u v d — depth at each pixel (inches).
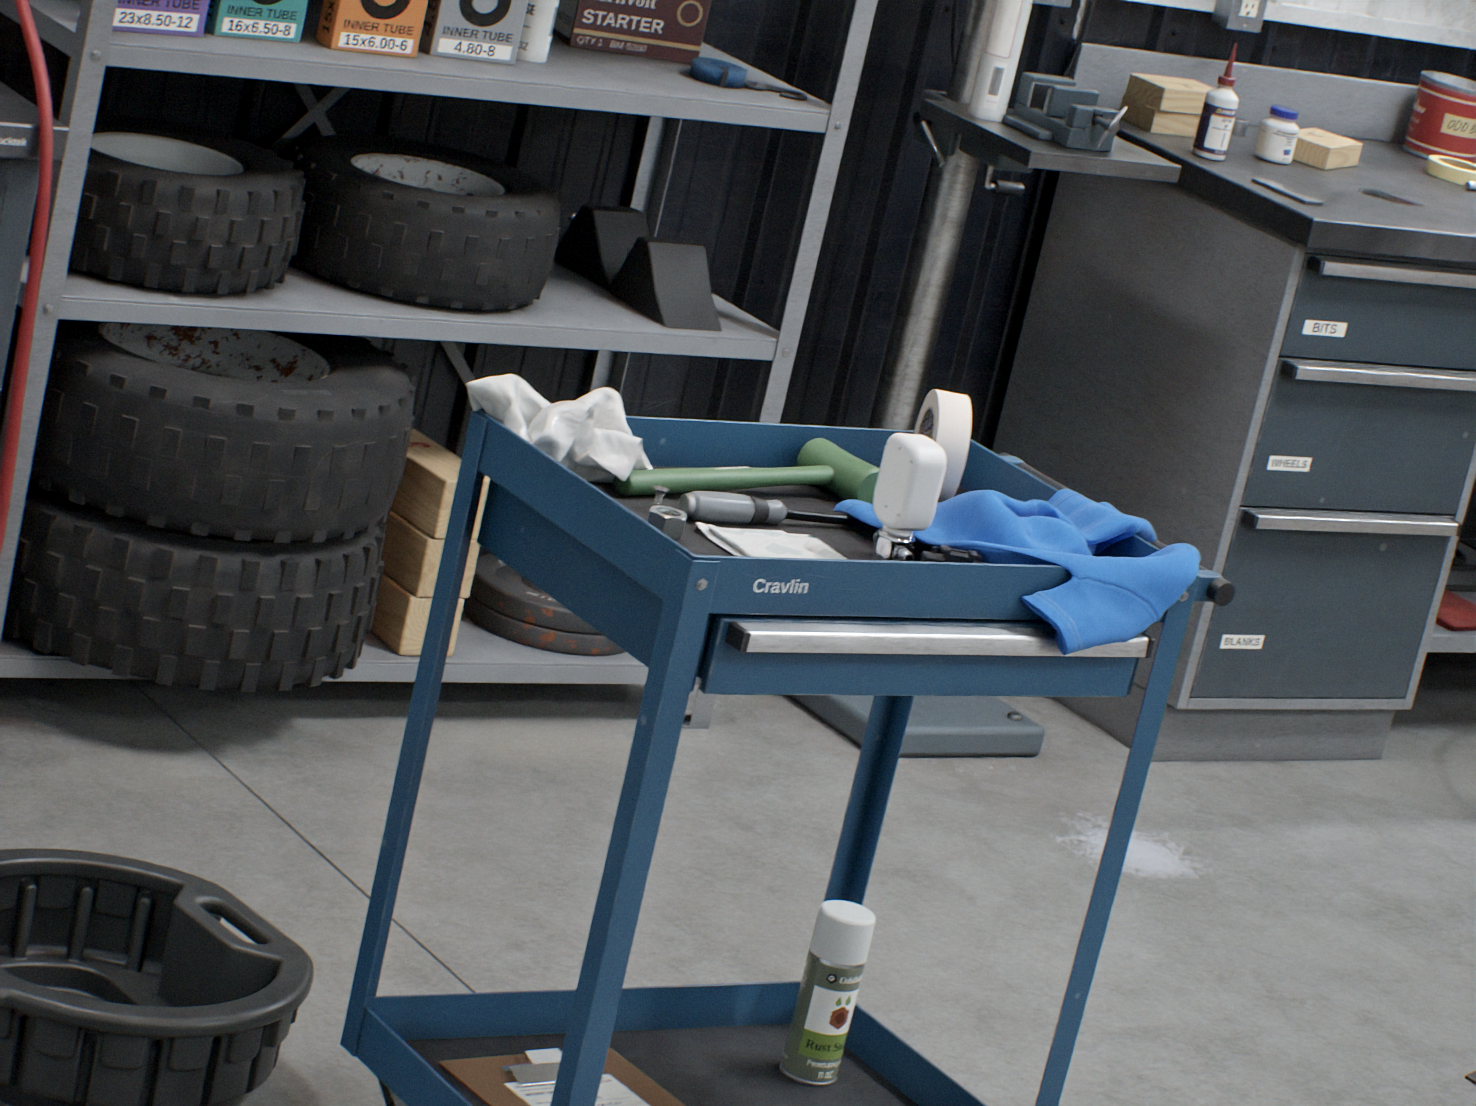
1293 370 251.65
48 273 214.12
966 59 251.04
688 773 239.38
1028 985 219.46
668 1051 186.47
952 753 252.07
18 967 190.30
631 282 239.98
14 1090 178.73
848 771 245.84
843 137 237.52
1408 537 263.47
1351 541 260.91
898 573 164.26
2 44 228.46
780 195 259.79
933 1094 186.10
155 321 218.61
